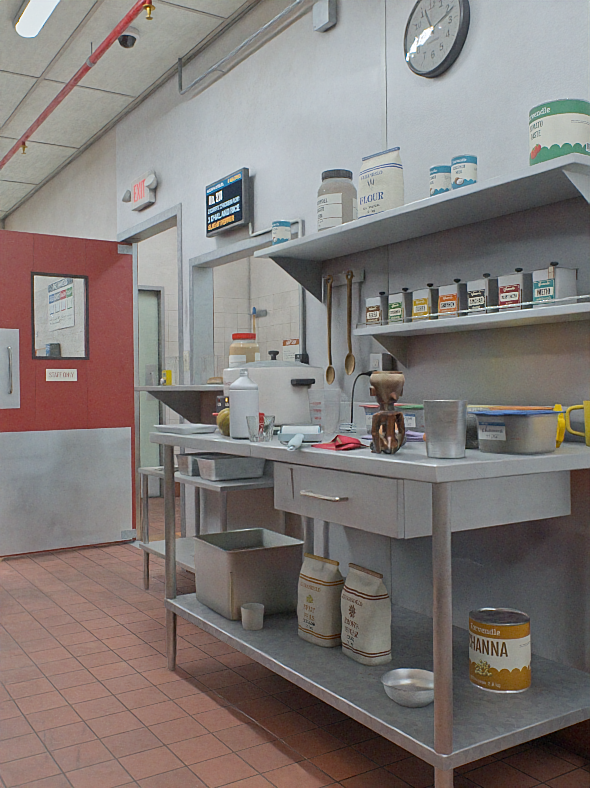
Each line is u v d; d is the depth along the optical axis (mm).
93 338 5208
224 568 2673
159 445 7626
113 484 5287
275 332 7639
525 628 2027
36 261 4994
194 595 2988
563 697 1978
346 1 3127
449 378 2660
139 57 4335
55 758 2251
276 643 2419
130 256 5356
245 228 3861
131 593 4055
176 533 5715
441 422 1749
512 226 2415
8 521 4896
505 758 2221
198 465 3705
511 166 2416
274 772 2155
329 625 2363
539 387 2336
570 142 2000
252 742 2339
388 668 2194
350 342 3067
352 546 3144
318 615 2382
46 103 5015
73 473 5130
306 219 3396
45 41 4122
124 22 3663
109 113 5211
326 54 3250
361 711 1915
